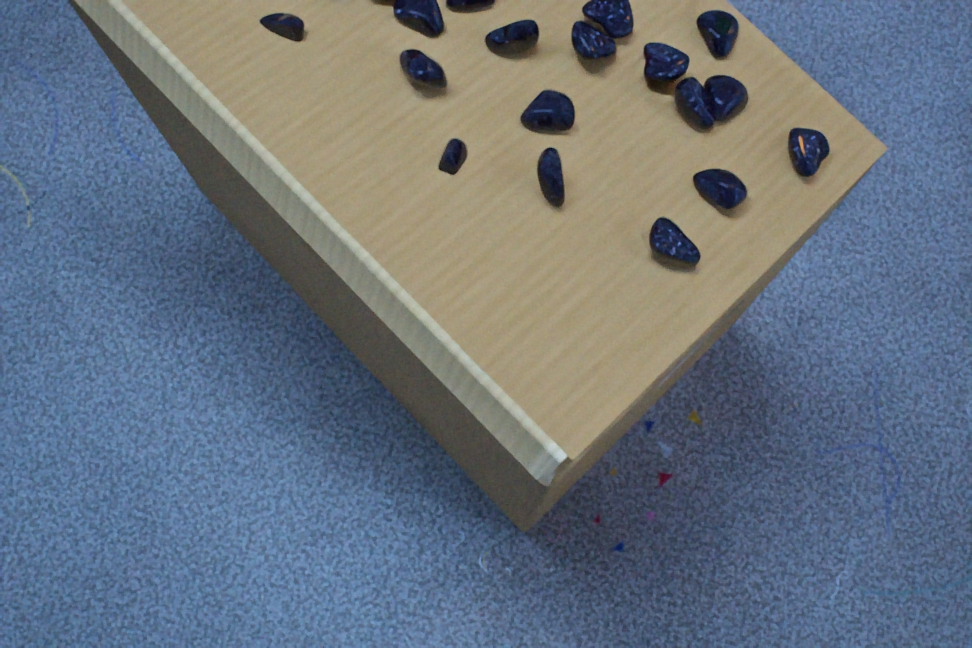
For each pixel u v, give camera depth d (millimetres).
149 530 1173
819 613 1149
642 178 687
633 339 642
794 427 1193
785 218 693
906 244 1239
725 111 704
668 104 712
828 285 1229
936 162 1261
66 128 1279
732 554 1163
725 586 1156
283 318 1225
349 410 1201
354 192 651
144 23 676
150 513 1178
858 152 723
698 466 1185
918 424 1193
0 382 1211
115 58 880
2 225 1252
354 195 650
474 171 669
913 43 1295
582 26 698
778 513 1173
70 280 1237
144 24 676
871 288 1228
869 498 1175
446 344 623
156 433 1197
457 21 711
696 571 1160
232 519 1176
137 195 1259
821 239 1241
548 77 705
